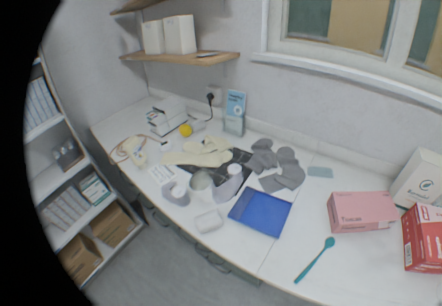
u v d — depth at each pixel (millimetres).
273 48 667
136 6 652
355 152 663
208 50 730
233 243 426
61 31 474
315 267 375
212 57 591
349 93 570
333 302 294
